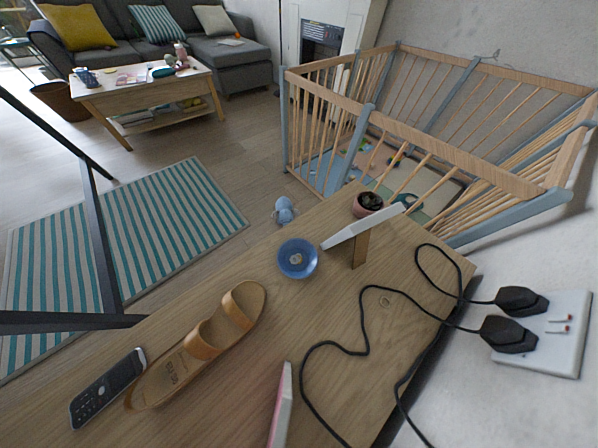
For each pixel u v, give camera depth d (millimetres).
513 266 372
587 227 312
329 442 262
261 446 258
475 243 593
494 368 242
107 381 287
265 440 262
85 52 1618
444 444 216
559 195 348
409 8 1071
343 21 1213
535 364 204
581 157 524
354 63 1027
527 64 856
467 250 596
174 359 299
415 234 478
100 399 275
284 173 1337
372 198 466
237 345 328
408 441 250
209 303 368
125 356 308
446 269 422
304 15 1412
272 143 1568
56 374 653
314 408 282
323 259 430
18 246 940
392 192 1230
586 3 688
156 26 1806
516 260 380
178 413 276
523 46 840
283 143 1114
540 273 309
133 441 258
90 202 863
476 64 940
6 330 356
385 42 1249
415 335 343
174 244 967
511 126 995
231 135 1630
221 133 1646
